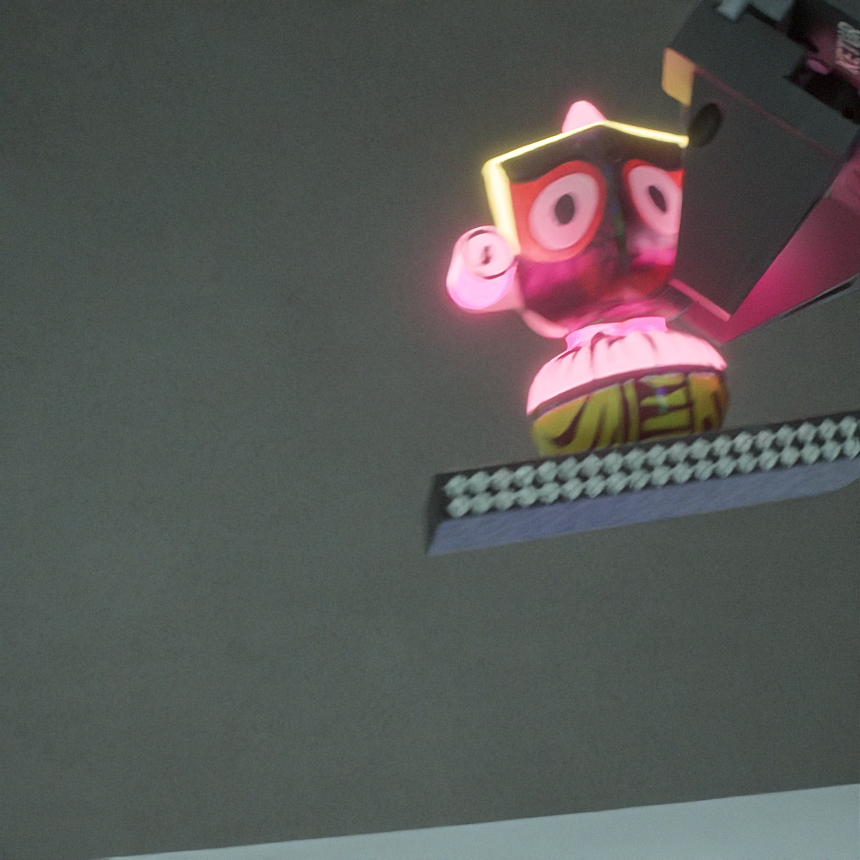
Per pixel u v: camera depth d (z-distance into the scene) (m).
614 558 3.676
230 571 3.379
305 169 3.476
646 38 3.770
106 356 3.314
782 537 3.826
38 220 3.280
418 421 3.534
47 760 3.233
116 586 3.297
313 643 3.431
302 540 3.434
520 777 3.573
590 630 3.647
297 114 3.476
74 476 3.280
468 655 3.546
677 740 3.707
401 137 3.553
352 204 3.508
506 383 3.608
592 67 3.719
